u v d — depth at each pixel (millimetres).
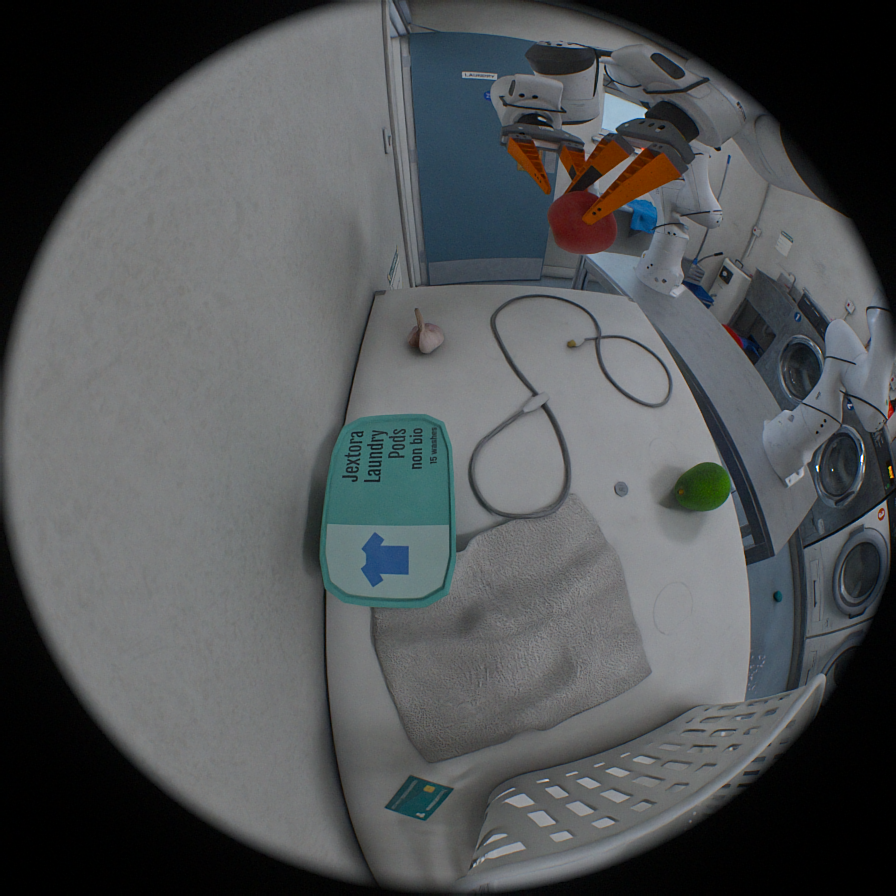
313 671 220
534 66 133
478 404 407
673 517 313
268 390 221
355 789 143
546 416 395
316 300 304
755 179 642
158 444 101
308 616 245
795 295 956
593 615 260
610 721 189
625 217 1570
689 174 326
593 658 225
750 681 547
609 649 233
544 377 431
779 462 362
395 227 760
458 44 409
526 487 346
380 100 365
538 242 1795
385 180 570
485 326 492
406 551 219
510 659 244
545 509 326
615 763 125
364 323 511
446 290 555
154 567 84
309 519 287
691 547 289
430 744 188
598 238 202
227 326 157
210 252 120
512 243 1797
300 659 205
